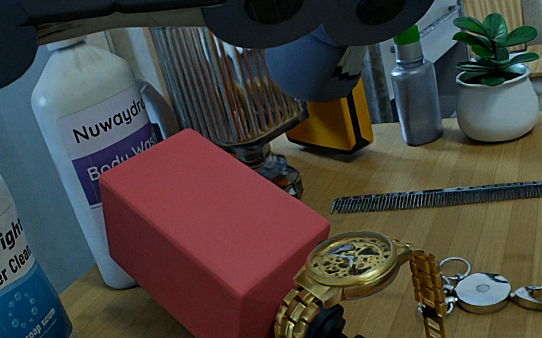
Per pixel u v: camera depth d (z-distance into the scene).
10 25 0.053
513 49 1.757
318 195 0.523
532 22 1.729
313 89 0.097
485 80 0.498
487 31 0.523
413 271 0.273
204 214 0.321
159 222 0.314
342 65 0.095
